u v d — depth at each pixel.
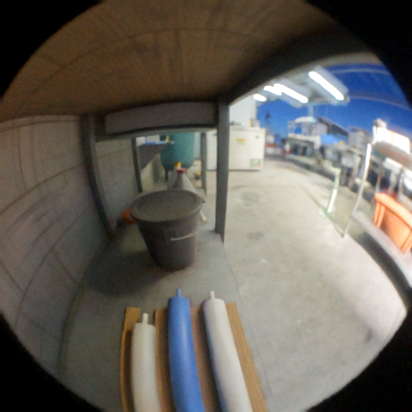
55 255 0.282
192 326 0.306
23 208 0.163
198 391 0.109
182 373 0.151
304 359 0.218
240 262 0.783
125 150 0.974
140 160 1.247
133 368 0.139
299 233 0.981
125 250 0.591
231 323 0.311
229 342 0.230
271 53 0.132
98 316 0.285
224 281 0.465
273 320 0.443
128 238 0.670
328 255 0.722
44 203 0.259
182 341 0.232
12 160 0.098
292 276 0.645
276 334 0.377
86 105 0.299
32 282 0.140
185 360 0.185
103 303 0.336
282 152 5.691
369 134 5.033
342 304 0.378
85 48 0.053
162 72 0.236
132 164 1.145
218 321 0.283
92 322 0.256
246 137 2.419
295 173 2.853
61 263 0.303
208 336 0.257
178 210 0.429
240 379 0.132
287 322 0.416
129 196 1.075
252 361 0.194
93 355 0.148
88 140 0.431
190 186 0.733
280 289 0.586
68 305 0.258
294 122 3.371
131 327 0.278
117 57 0.121
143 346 0.204
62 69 0.064
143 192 1.243
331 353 0.170
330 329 0.292
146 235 0.424
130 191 1.100
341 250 0.729
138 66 0.181
